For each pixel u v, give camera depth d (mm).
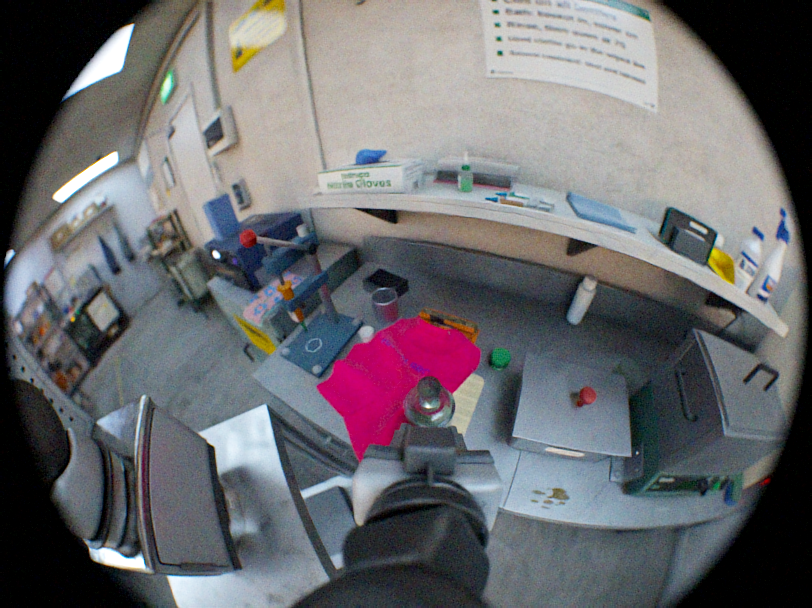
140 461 124
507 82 348
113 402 1175
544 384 356
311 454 608
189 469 206
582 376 352
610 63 184
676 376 204
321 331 619
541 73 293
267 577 174
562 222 302
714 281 173
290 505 287
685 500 140
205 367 1605
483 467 130
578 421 293
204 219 1487
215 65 483
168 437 200
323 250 891
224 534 182
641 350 461
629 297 491
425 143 547
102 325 1697
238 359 1666
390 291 637
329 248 898
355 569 51
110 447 114
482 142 482
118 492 70
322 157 696
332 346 576
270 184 898
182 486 170
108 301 1781
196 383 1473
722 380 117
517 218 336
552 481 300
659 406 245
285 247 429
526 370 383
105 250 1674
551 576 480
